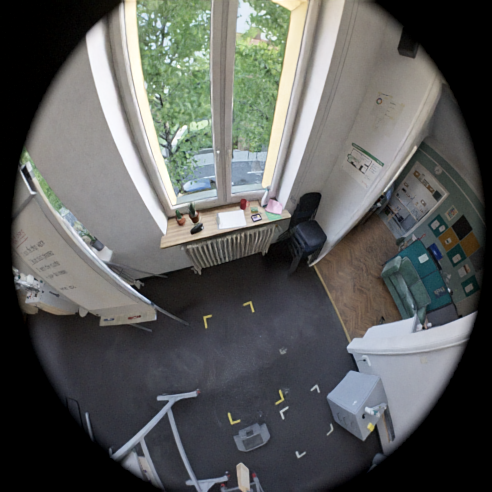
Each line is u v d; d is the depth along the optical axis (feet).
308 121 2.461
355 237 8.399
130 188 1.950
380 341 2.499
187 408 2.188
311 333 4.346
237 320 4.551
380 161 2.106
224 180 3.752
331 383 2.929
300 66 1.642
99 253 2.535
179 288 4.944
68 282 0.724
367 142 2.308
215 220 4.025
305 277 5.996
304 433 1.740
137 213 2.455
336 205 4.159
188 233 3.592
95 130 0.835
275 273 6.003
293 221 4.843
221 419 2.155
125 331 3.177
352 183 3.258
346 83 1.532
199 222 3.899
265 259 6.417
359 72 1.240
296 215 4.567
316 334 4.309
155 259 4.087
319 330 4.411
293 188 4.060
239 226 3.973
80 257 0.737
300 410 2.401
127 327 3.308
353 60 1.039
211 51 1.158
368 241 8.380
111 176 1.530
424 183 7.356
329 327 4.469
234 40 1.076
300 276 6.011
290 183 3.990
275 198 5.145
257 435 1.761
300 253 4.614
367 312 4.772
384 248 8.191
